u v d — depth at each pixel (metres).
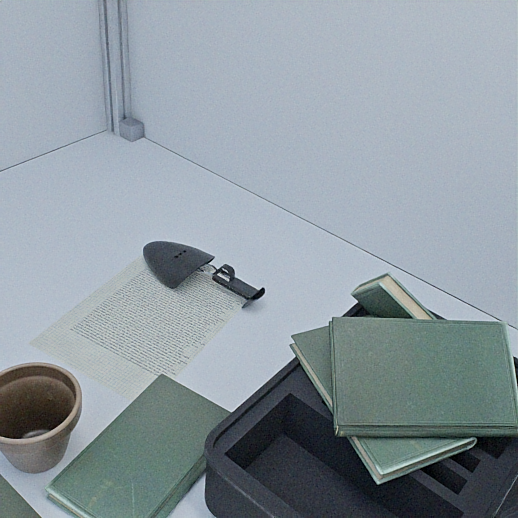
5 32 1.111
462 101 0.911
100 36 1.275
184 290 1.018
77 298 0.979
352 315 0.856
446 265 1.058
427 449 0.680
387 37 0.938
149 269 1.050
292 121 1.121
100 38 1.279
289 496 0.730
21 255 1.044
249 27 1.086
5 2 1.085
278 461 0.765
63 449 0.735
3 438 0.661
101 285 1.008
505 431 0.693
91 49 1.274
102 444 0.758
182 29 1.183
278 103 1.122
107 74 1.317
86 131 1.363
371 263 1.126
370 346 0.703
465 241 1.014
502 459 0.705
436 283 1.088
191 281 1.037
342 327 0.707
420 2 0.884
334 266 1.108
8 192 1.181
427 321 0.724
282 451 0.776
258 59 1.105
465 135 0.932
